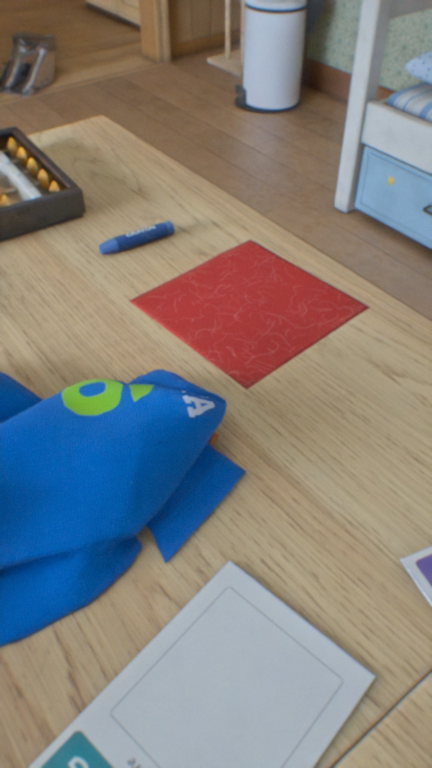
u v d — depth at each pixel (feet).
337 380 1.629
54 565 1.215
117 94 9.672
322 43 9.224
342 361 1.681
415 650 1.130
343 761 1.006
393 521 1.324
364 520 1.326
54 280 1.950
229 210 2.256
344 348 1.719
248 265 2.001
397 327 1.783
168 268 1.996
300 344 1.729
